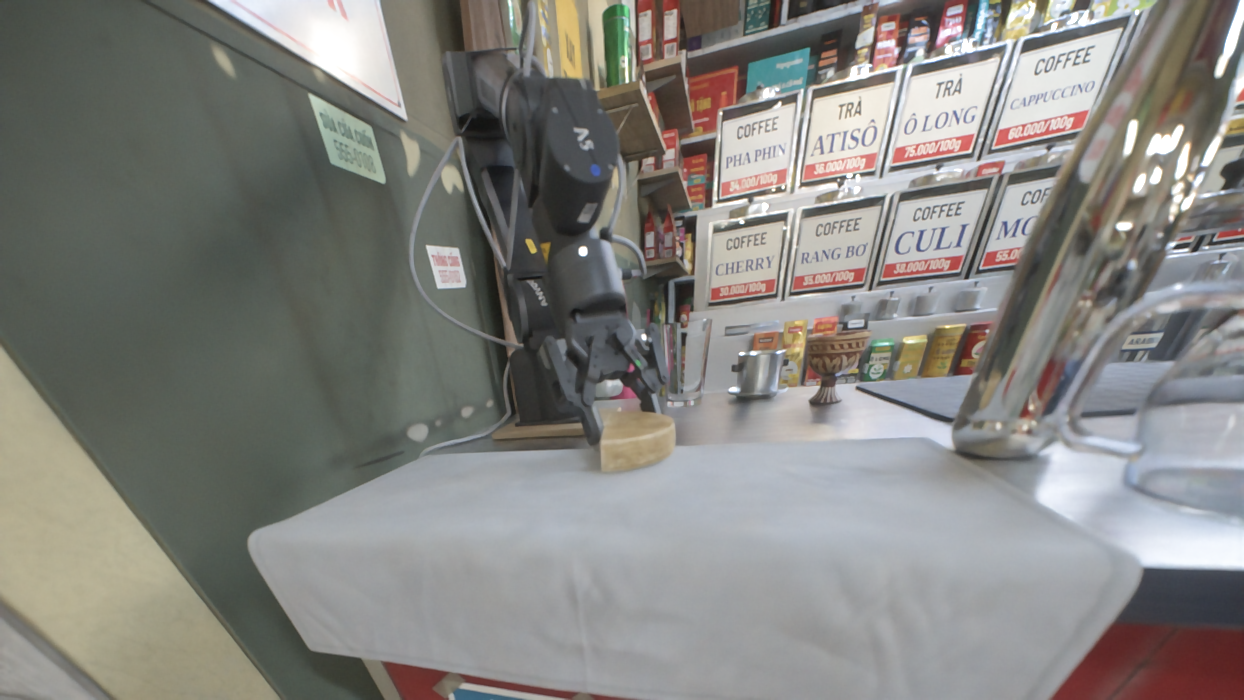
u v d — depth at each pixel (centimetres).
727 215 166.1
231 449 39.1
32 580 28.3
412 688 44.1
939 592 20.8
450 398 70.2
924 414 44.5
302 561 31.2
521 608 28.2
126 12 30.4
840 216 142.9
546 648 30.0
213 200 36.3
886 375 155.3
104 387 30.8
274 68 40.1
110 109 30.0
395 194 55.5
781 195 159.4
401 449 60.2
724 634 25.6
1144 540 19.8
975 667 22.6
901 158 147.0
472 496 35.2
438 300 65.4
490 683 40.3
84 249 29.3
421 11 57.6
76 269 29.0
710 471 34.7
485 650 32.0
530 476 38.6
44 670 31.0
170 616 35.8
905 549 20.8
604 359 40.6
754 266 155.8
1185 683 24.0
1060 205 24.1
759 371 59.9
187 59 33.9
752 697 28.2
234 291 38.4
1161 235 22.7
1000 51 132.7
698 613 25.0
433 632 32.4
